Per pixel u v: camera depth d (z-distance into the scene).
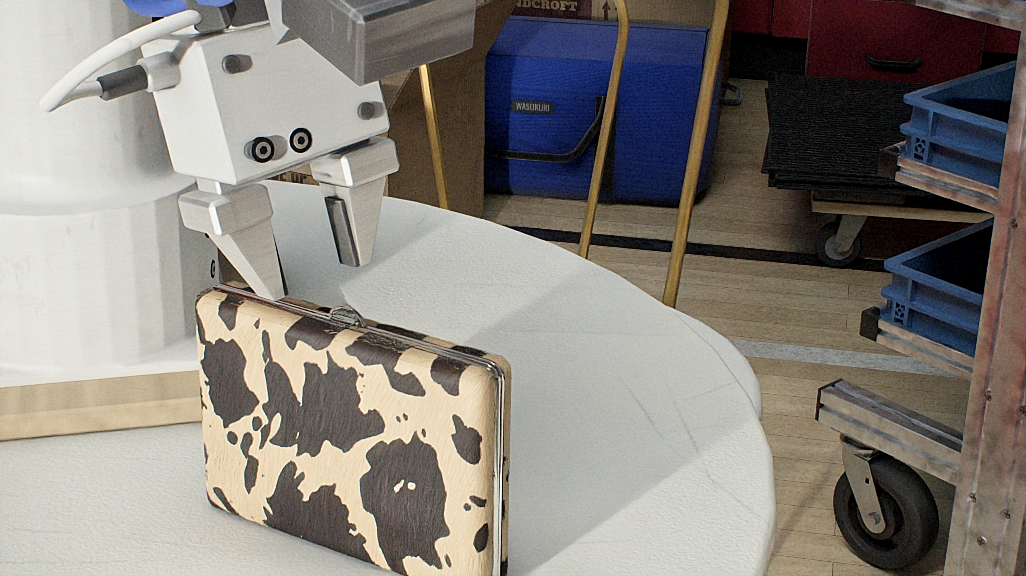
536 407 0.735
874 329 1.834
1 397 0.707
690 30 2.935
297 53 0.557
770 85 3.012
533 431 0.715
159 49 0.559
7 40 0.685
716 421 0.727
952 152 1.724
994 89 1.836
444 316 0.817
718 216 2.908
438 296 0.838
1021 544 1.717
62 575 0.611
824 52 3.204
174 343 0.741
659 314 0.824
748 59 3.620
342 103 0.570
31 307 0.707
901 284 1.816
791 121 2.812
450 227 0.920
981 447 1.726
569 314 0.822
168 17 0.520
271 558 0.624
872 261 2.742
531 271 0.868
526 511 0.657
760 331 2.494
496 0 2.503
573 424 0.721
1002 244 1.635
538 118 2.882
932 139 1.726
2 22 0.682
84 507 0.653
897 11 3.148
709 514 0.658
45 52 0.686
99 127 0.706
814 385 2.340
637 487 0.675
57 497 0.659
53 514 0.648
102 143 0.709
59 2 0.679
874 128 2.790
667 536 0.643
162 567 0.617
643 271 2.686
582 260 0.883
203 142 0.557
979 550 1.753
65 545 0.629
